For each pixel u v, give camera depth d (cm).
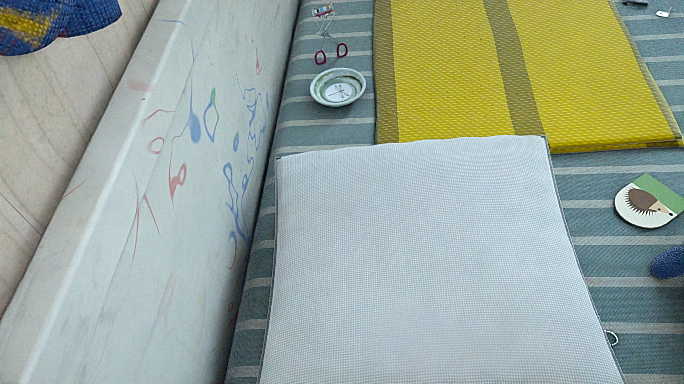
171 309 53.4
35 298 35.7
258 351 65.6
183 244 56.5
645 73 86.8
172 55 53.1
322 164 70.0
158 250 50.9
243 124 77.5
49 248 38.3
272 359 55.6
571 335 52.2
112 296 43.0
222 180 68.5
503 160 66.1
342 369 52.7
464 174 64.0
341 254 59.8
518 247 57.4
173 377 53.5
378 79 94.1
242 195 76.3
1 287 38.0
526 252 57.1
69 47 46.2
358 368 52.6
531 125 82.5
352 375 52.5
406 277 56.6
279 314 58.3
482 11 102.8
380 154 68.7
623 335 61.7
